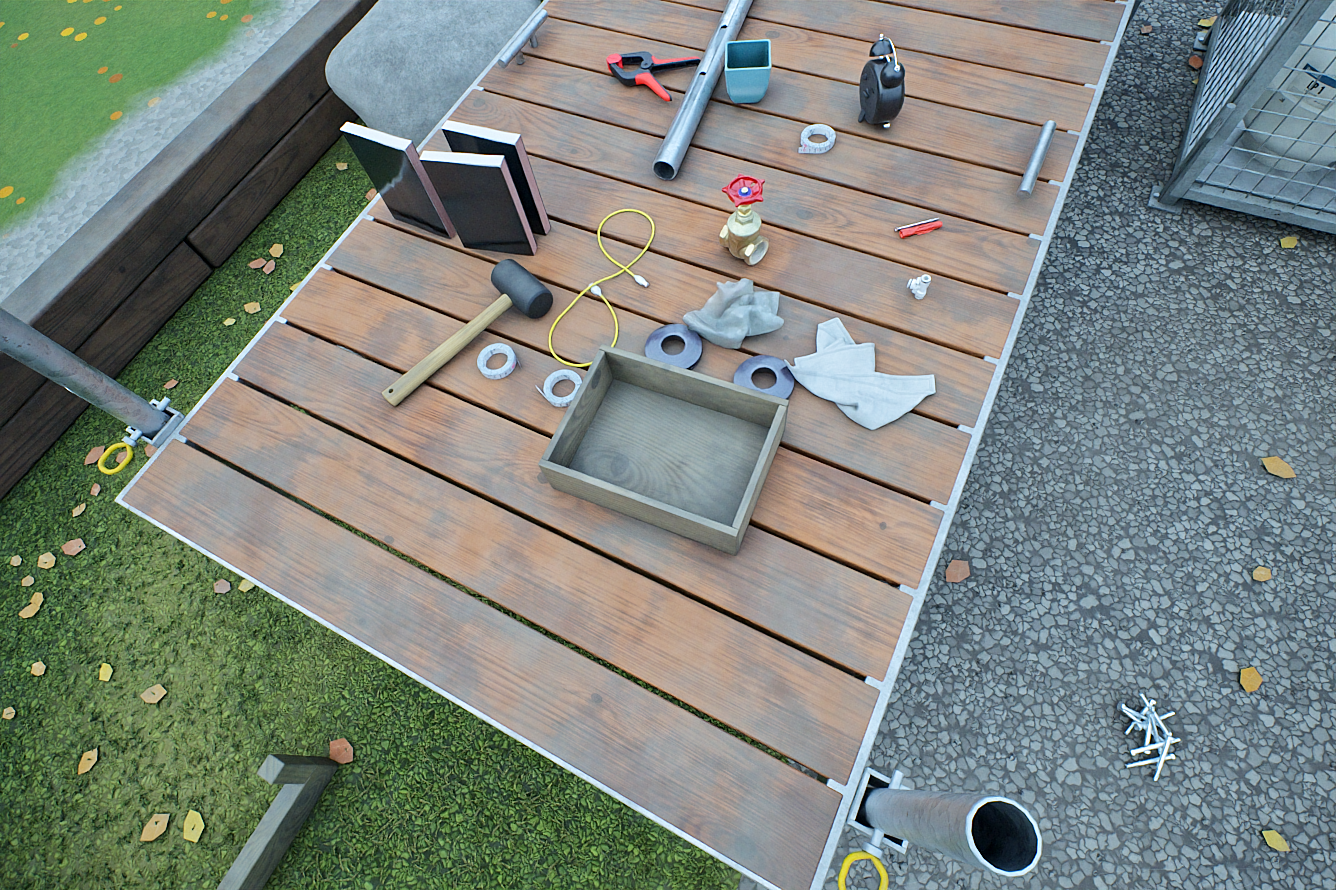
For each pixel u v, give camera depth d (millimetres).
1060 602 1416
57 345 1004
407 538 1052
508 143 1113
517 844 1329
